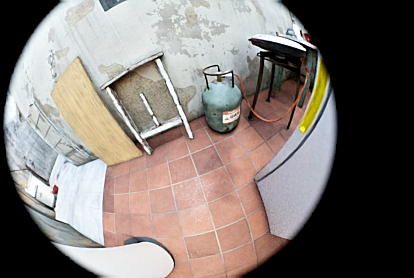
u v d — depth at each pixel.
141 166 0.875
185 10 0.367
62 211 0.627
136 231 0.454
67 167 1.480
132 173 0.853
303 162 0.098
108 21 0.328
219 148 0.721
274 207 0.200
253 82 0.815
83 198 0.779
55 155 2.499
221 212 0.414
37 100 0.414
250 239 0.189
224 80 0.577
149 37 0.487
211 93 0.599
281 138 0.496
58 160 2.196
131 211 0.589
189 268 0.160
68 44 0.309
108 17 0.305
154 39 0.503
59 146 0.906
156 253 0.250
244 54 0.608
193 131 0.933
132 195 0.694
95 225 0.500
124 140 0.834
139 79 0.676
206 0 0.292
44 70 0.306
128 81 0.667
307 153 0.086
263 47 0.290
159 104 0.848
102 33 0.377
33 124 0.522
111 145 0.850
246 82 0.811
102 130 0.754
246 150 0.610
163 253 0.268
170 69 0.668
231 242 0.236
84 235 0.371
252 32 0.441
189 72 0.703
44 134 0.697
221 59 0.647
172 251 0.299
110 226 0.497
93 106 0.631
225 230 0.317
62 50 0.311
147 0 0.281
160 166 0.810
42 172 1.463
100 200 0.720
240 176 0.516
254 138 0.633
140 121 0.927
